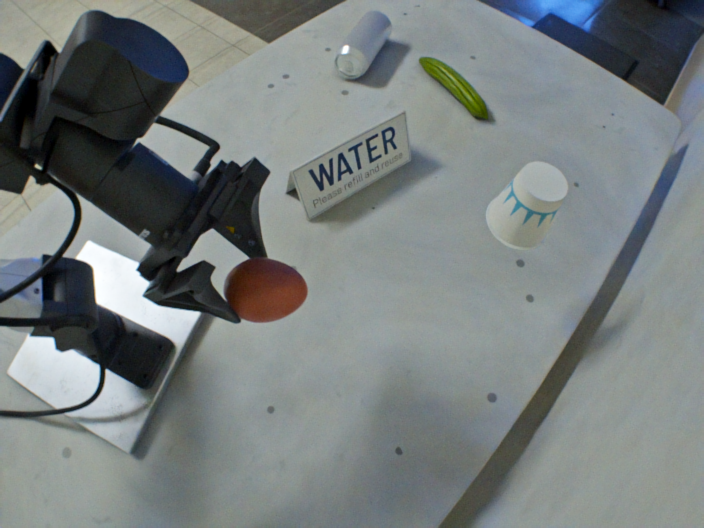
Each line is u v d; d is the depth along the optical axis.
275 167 0.651
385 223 0.607
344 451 0.464
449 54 0.797
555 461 0.395
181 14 2.091
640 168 0.676
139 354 0.482
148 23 2.058
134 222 0.269
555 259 0.586
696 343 0.300
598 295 0.715
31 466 0.433
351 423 0.479
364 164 0.610
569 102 0.746
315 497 0.440
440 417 0.484
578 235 0.606
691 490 0.194
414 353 0.520
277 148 0.669
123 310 0.518
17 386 0.478
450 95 0.738
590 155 0.684
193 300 0.323
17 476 0.426
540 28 2.082
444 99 0.733
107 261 0.550
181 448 0.458
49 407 0.470
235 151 0.665
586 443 0.363
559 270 0.578
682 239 0.487
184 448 0.459
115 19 0.209
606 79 0.788
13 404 0.467
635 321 0.465
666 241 0.546
